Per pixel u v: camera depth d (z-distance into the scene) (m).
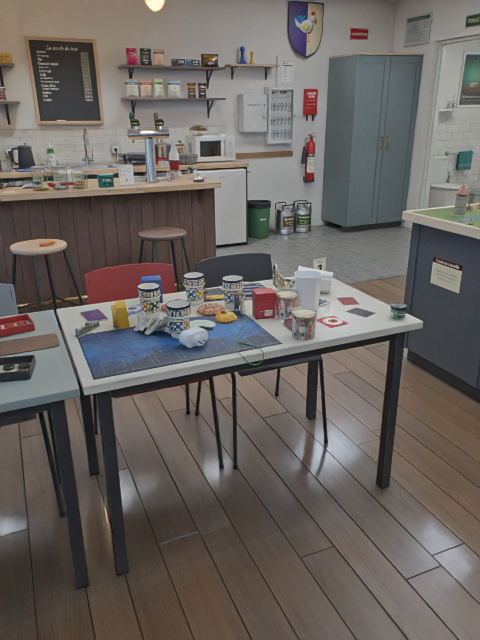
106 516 2.100
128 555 1.918
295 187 6.929
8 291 2.244
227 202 5.943
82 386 1.528
